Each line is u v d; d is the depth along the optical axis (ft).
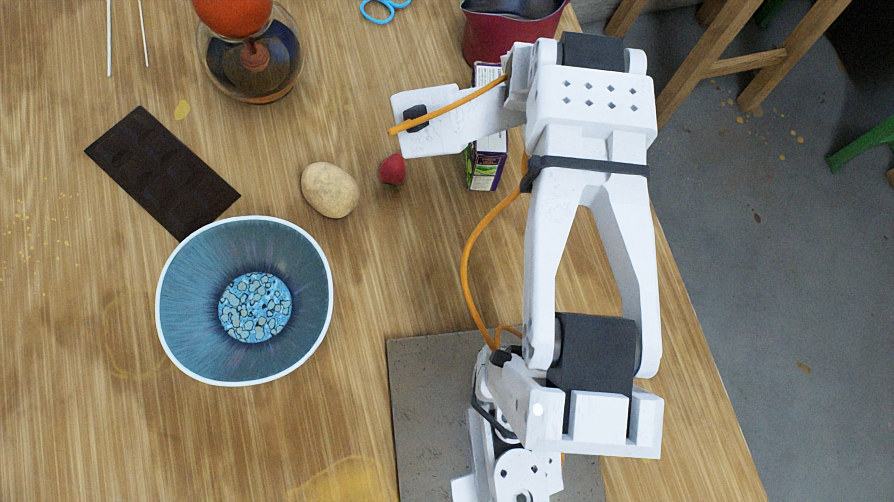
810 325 4.672
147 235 1.623
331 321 1.591
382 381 1.552
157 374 1.510
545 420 0.708
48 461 1.423
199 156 1.710
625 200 0.828
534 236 0.799
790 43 4.481
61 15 1.821
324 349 1.566
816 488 4.272
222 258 1.544
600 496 1.471
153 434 1.464
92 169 1.670
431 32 1.914
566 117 0.828
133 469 1.434
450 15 1.941
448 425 1.495
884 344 4.674
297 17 1.890
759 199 4.996
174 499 1.421
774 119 5.270
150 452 1.450
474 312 0.973
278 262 1.570
